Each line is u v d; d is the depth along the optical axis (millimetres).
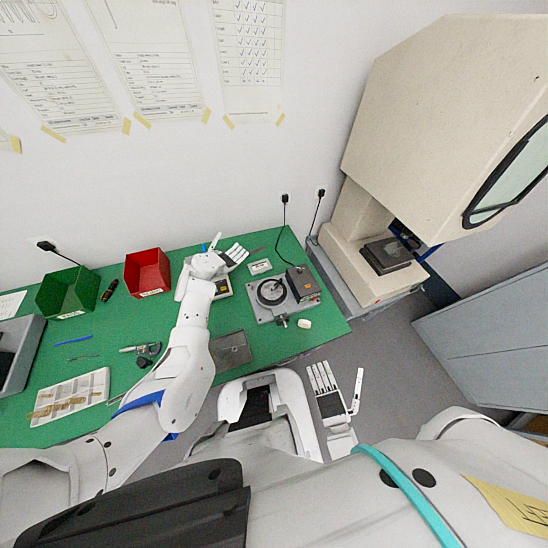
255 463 109
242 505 60
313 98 553
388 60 443
